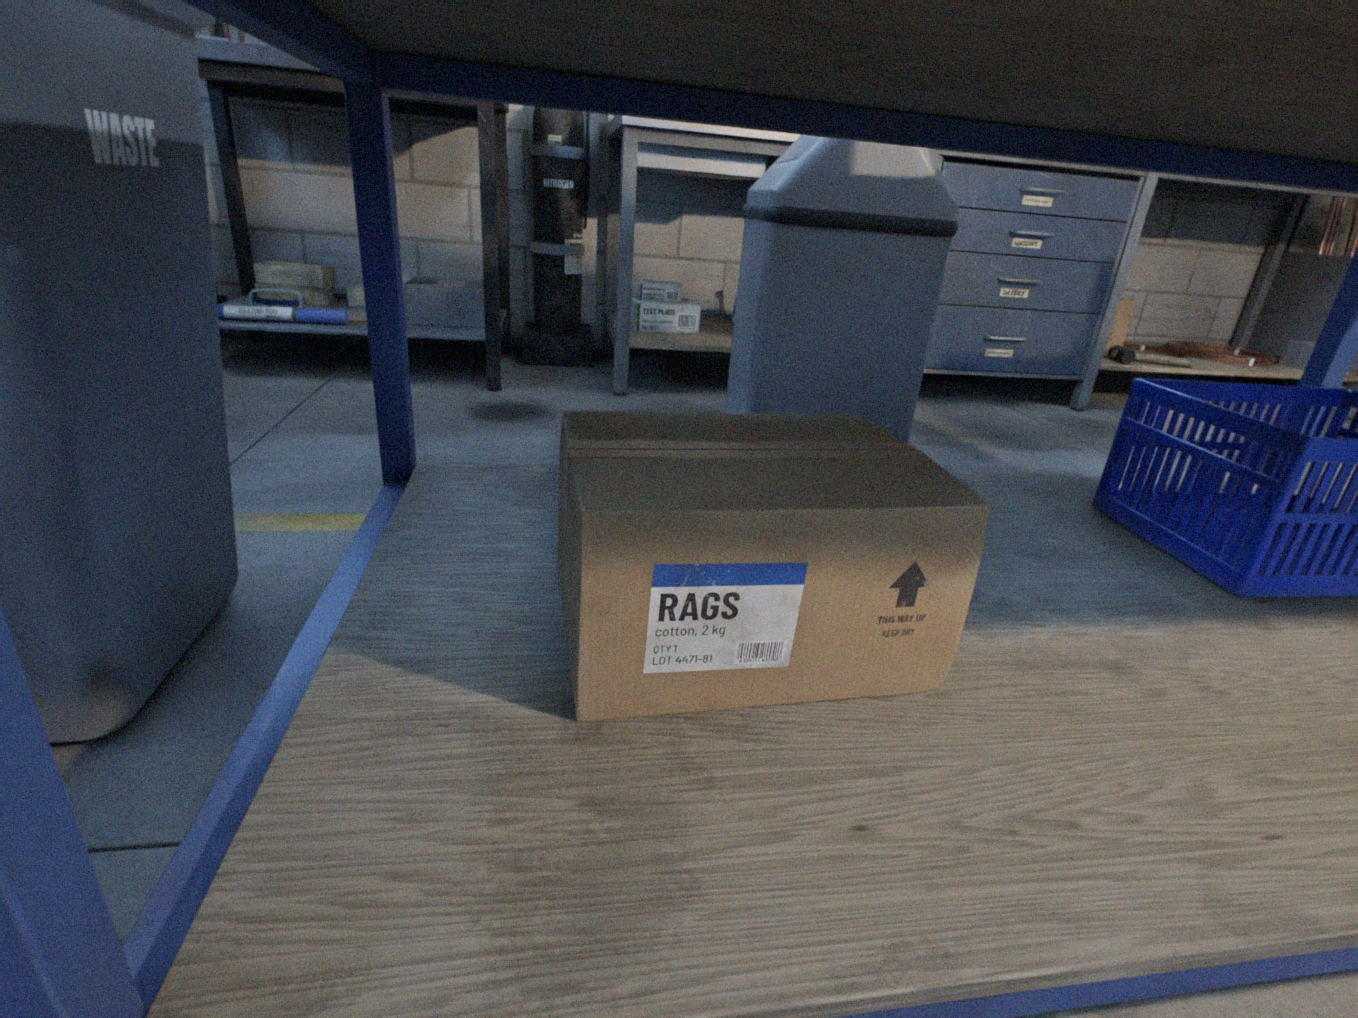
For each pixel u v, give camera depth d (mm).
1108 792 591
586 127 2506
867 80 813
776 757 598
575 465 622
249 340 2730
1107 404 2897
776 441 731
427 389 2303
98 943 346
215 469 999
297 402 2068
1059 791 587
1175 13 477
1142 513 1174
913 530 611
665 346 2386
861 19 559
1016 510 1160
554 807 531
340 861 475
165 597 885
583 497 560
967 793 577
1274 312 3351
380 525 971
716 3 549
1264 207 3246
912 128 1034
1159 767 624
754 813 541
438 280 2523
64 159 646
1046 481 1306
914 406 1540
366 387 2268
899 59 690
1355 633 873
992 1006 454
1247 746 659
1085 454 2221
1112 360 2806
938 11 519
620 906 462
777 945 446
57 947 317
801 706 661
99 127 691
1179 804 585
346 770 548
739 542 576
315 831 495
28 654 742
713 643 610
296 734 578
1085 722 673
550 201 2542
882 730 639
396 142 2584
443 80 916
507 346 2869
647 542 559
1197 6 459
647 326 2556
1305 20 468
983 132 1053
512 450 1842
